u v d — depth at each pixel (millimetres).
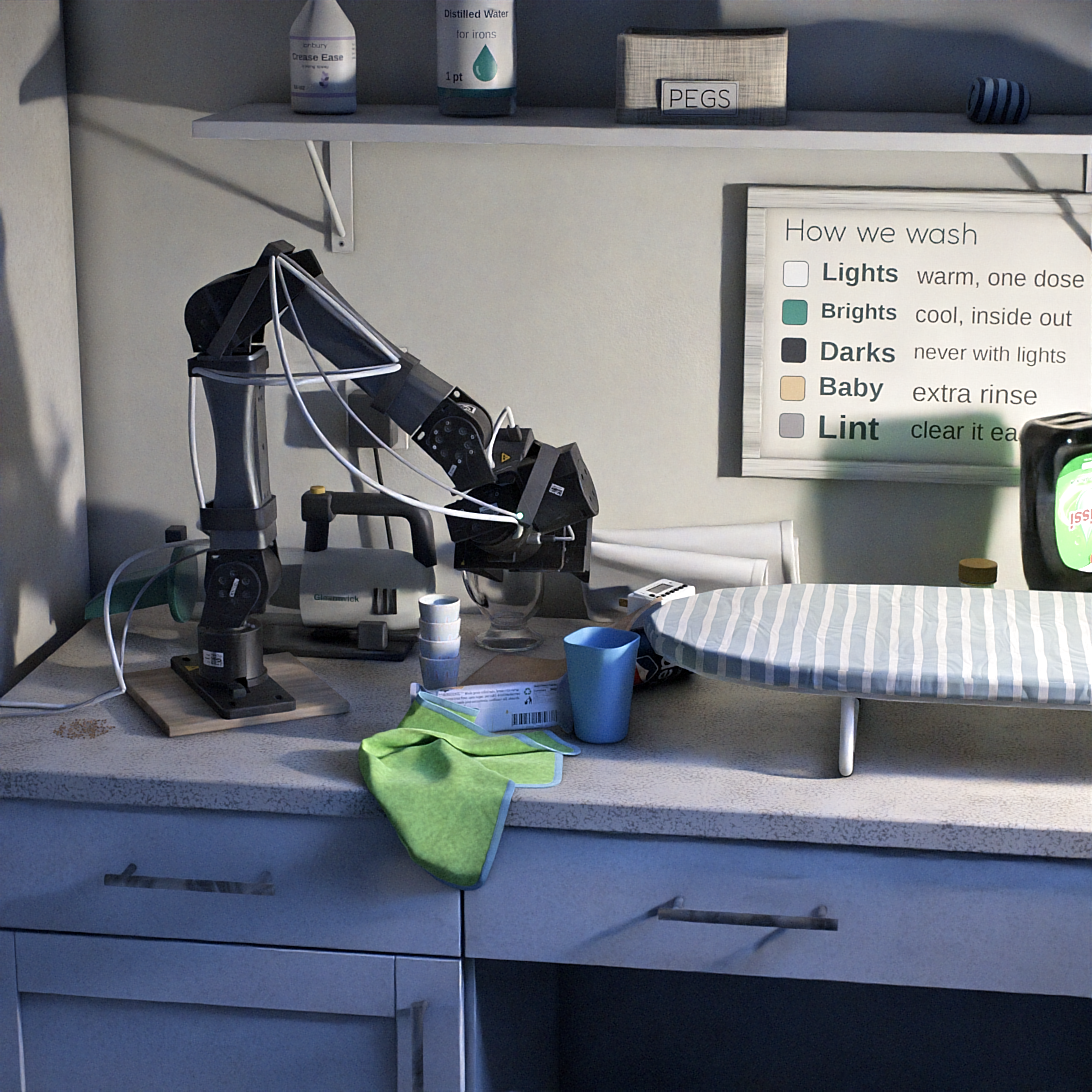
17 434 2609
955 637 2328
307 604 2640
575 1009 2896
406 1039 2321
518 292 2712
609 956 2269
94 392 2814
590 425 2737
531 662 2608
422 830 2239
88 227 2766
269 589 2442
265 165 2718
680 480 2737
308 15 2538
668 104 2455
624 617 2516
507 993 2512
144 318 2783
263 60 2690
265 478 2440
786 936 2238
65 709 2455
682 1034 2883
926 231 2620
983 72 2580
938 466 2670
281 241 2399
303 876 2295
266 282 2353
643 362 2710
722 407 2710
